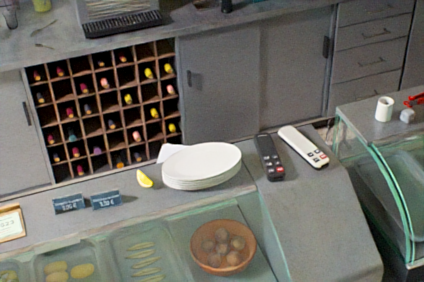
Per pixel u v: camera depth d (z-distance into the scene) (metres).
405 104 1.629
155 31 2.929
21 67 2.787
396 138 1.543
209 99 3.289
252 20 3.078
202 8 3.083
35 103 2.995
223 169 1.480
